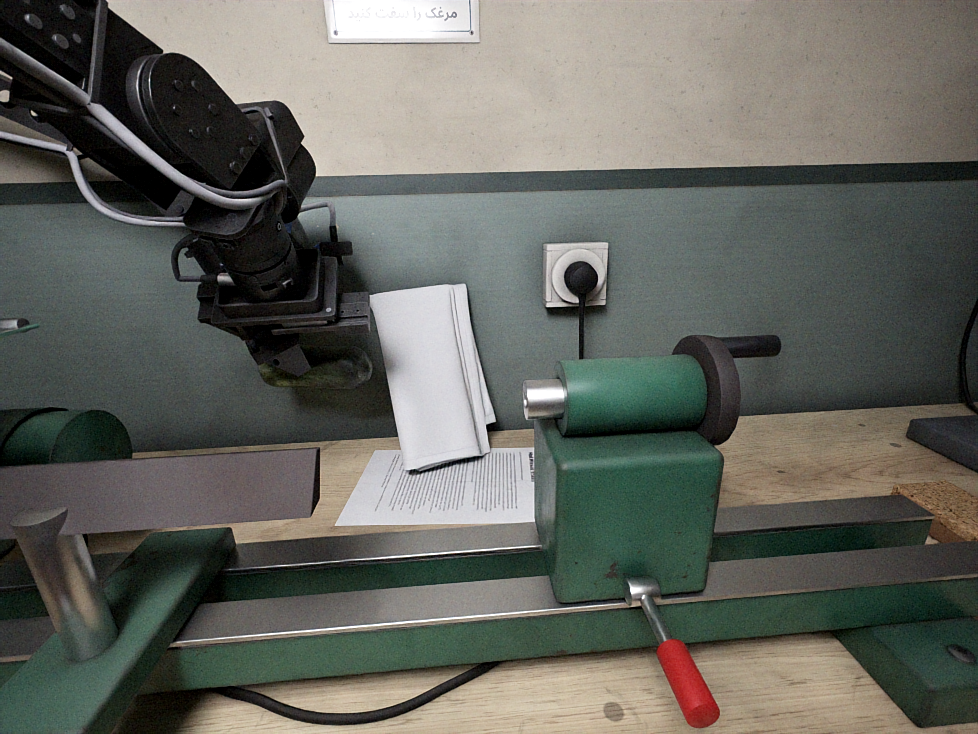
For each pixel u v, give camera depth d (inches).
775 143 24.73
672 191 25.09
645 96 23.51
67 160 22.39
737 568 12.67
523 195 24.54
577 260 24.21
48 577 8.95
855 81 24.07
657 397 10.86
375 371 26.95
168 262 24.20
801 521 14.48
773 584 12.10
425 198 24.21
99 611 9.71
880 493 20.76
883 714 11.78
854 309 28.11
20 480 9.27
